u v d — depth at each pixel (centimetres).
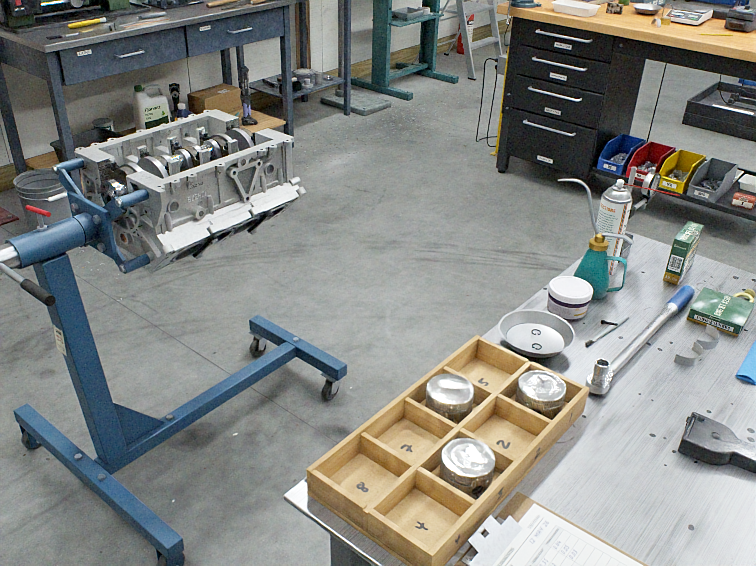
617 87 390.5
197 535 212.1
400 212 392.1
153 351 284.4
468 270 342.8
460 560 102.8
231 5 396.2
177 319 302.9
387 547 103.6
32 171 354.2
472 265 346.8
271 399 262.7
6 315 302.0
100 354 281.9
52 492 224.0
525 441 122.3
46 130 406.2
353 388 269.1
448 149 470.3
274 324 276.4
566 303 151.8
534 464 118.3
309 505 110.7
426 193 413.2
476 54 668.2
